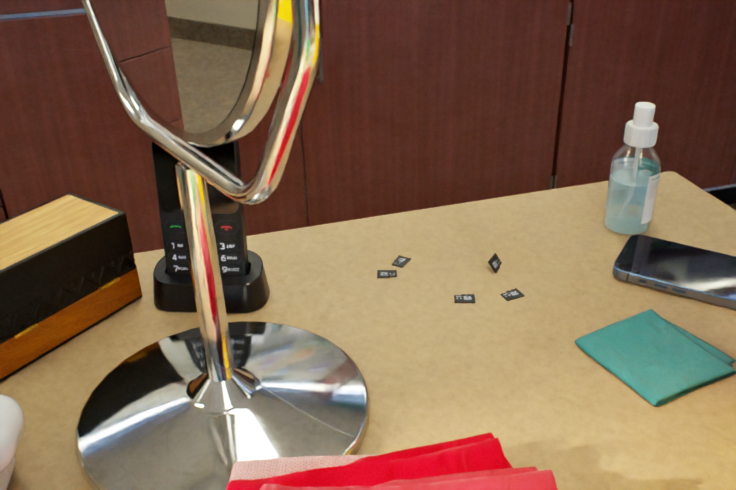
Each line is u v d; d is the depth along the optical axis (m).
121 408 0.441
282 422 0.425
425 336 0.516
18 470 0.417
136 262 0.609
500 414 0.448
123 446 0.415
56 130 1.587
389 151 1.828
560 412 0.448
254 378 0.451
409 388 0.470
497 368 0.484
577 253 0.607
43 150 1.598
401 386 0.471
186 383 0.451
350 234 0.642
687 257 0.581
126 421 0.431
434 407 0.454
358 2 1.637
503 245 0.621
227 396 0.431
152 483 0.393
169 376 0.461
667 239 0.624
